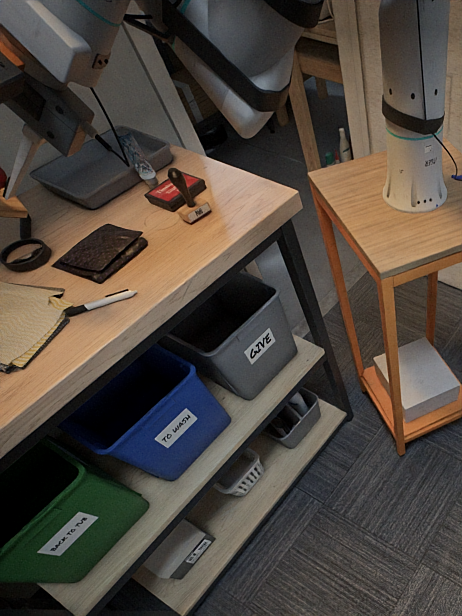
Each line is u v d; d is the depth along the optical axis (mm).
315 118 2671
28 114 363
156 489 918
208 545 1229
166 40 362
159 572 1095
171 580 1191
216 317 1156
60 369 535
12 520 881
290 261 843
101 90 758
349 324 1226
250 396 1014
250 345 913
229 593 1259
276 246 2051
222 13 341
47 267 632
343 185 798
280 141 2535
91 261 607
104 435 980
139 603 1246
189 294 633
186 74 2133
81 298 599
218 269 658
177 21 349
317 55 1533
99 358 558
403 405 1287
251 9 332
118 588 857
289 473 1353
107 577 827
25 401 511
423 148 663
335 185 798
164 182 712
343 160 2060
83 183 733
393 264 686
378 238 719
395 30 532
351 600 1247
